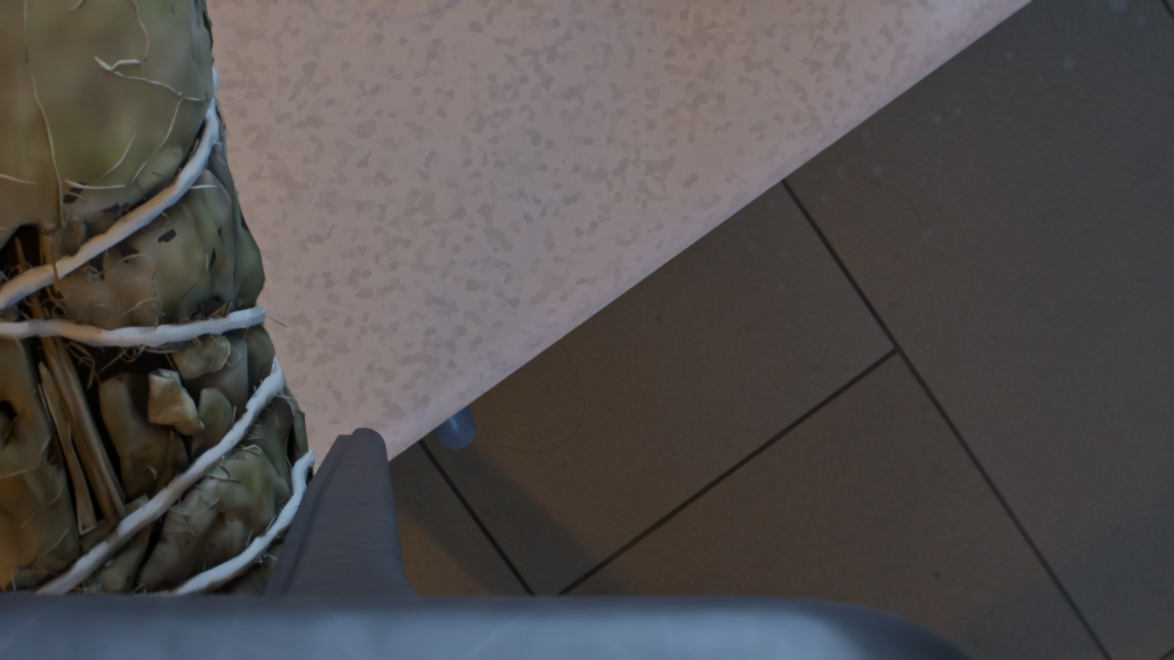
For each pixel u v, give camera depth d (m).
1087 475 1.416
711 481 1.381
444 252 0.453
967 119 1.396
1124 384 1.417
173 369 0.128
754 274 1.380
